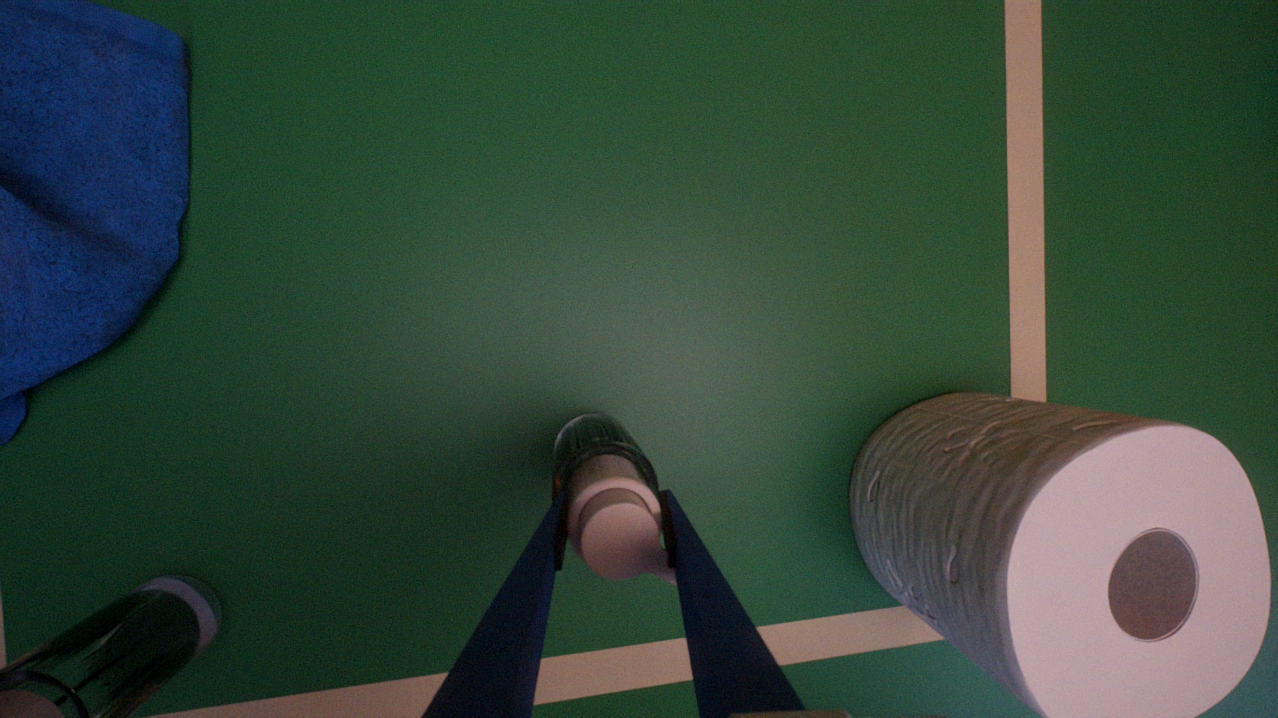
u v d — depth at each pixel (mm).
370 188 223
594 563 137
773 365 257
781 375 257
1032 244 277
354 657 230
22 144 190
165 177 204
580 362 241
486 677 84
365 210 224
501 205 233
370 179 223
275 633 225
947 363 272
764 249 253
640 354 246
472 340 233
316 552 226
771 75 250
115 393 211
